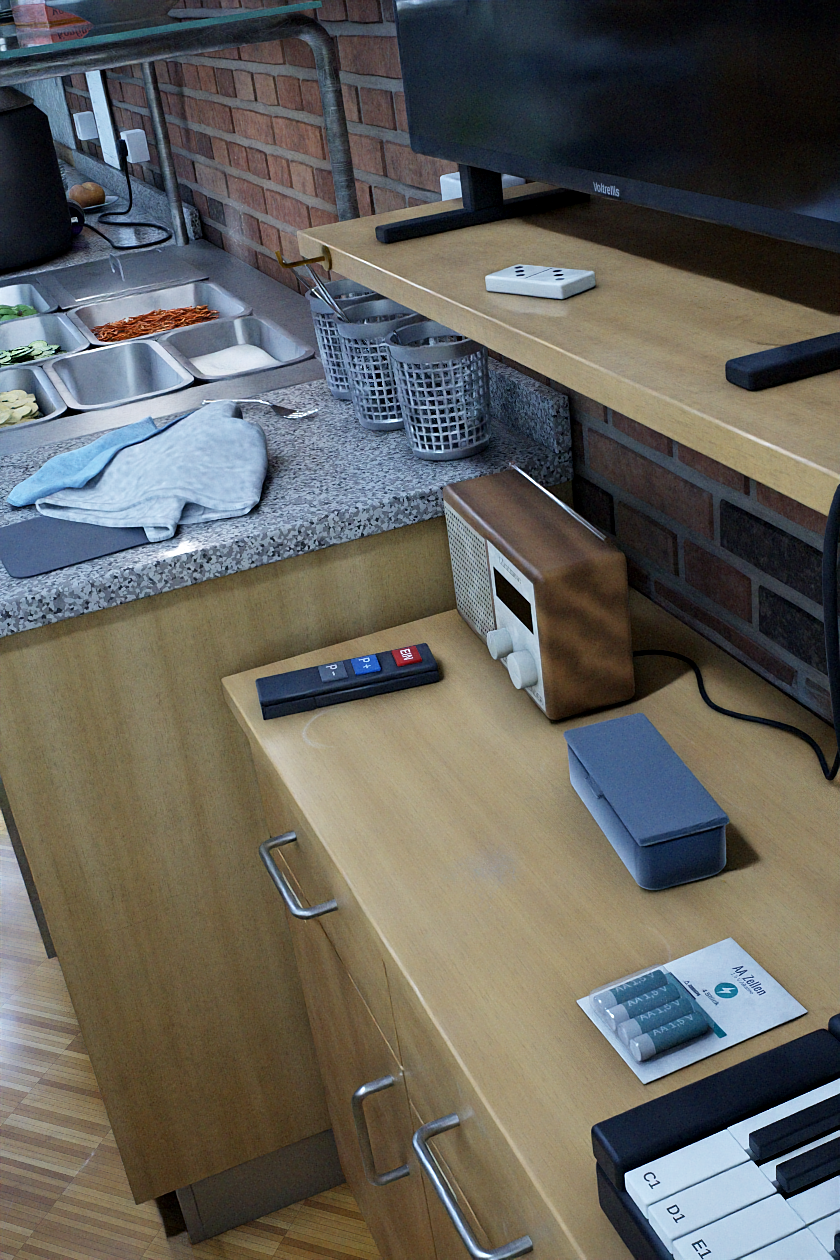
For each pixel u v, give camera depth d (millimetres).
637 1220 713
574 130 946
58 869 1462
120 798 1459
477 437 1562
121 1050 1581
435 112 1157
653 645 1337
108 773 1442
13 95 2755
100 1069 1580
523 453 1503
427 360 1453
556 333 845
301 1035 1671
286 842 1320
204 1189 1709
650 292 902
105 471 1551
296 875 1385
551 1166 801
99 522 1466
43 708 1388
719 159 797
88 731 1416
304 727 1283
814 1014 881
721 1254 664
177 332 2167
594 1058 872
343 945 1246
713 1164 711
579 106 930
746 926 963
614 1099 840
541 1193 787
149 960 1549
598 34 882
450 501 1353
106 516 1477
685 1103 745
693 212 839
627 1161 718
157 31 1656
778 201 757
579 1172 795
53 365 2096
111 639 1387
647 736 1102
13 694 1371
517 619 1239
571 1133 821
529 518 1270
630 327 836
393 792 1168
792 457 622
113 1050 1577
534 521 1263
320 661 1395
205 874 1533
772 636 1228
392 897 1042
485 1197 992
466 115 1101
